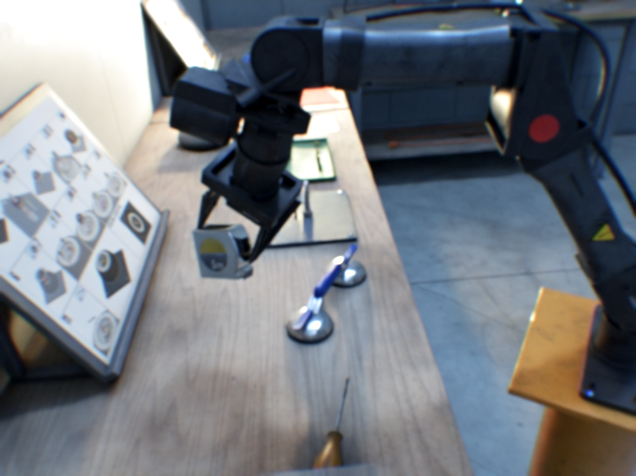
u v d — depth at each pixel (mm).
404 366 773
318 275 967
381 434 680
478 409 1782
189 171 1365
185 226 1138
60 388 776
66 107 1000
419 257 2522
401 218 2824
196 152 1463
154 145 1522
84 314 773
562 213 584
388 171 3294
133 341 850
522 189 3010
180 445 683
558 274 2356
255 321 873
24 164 816
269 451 669
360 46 492
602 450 717
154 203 1232
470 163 3321
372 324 851
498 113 548
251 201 613
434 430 681
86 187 931
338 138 1489
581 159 537
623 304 631
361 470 506
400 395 730
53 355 834
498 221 2745
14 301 674
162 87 1913
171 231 1124
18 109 869
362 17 533
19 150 821
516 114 502
